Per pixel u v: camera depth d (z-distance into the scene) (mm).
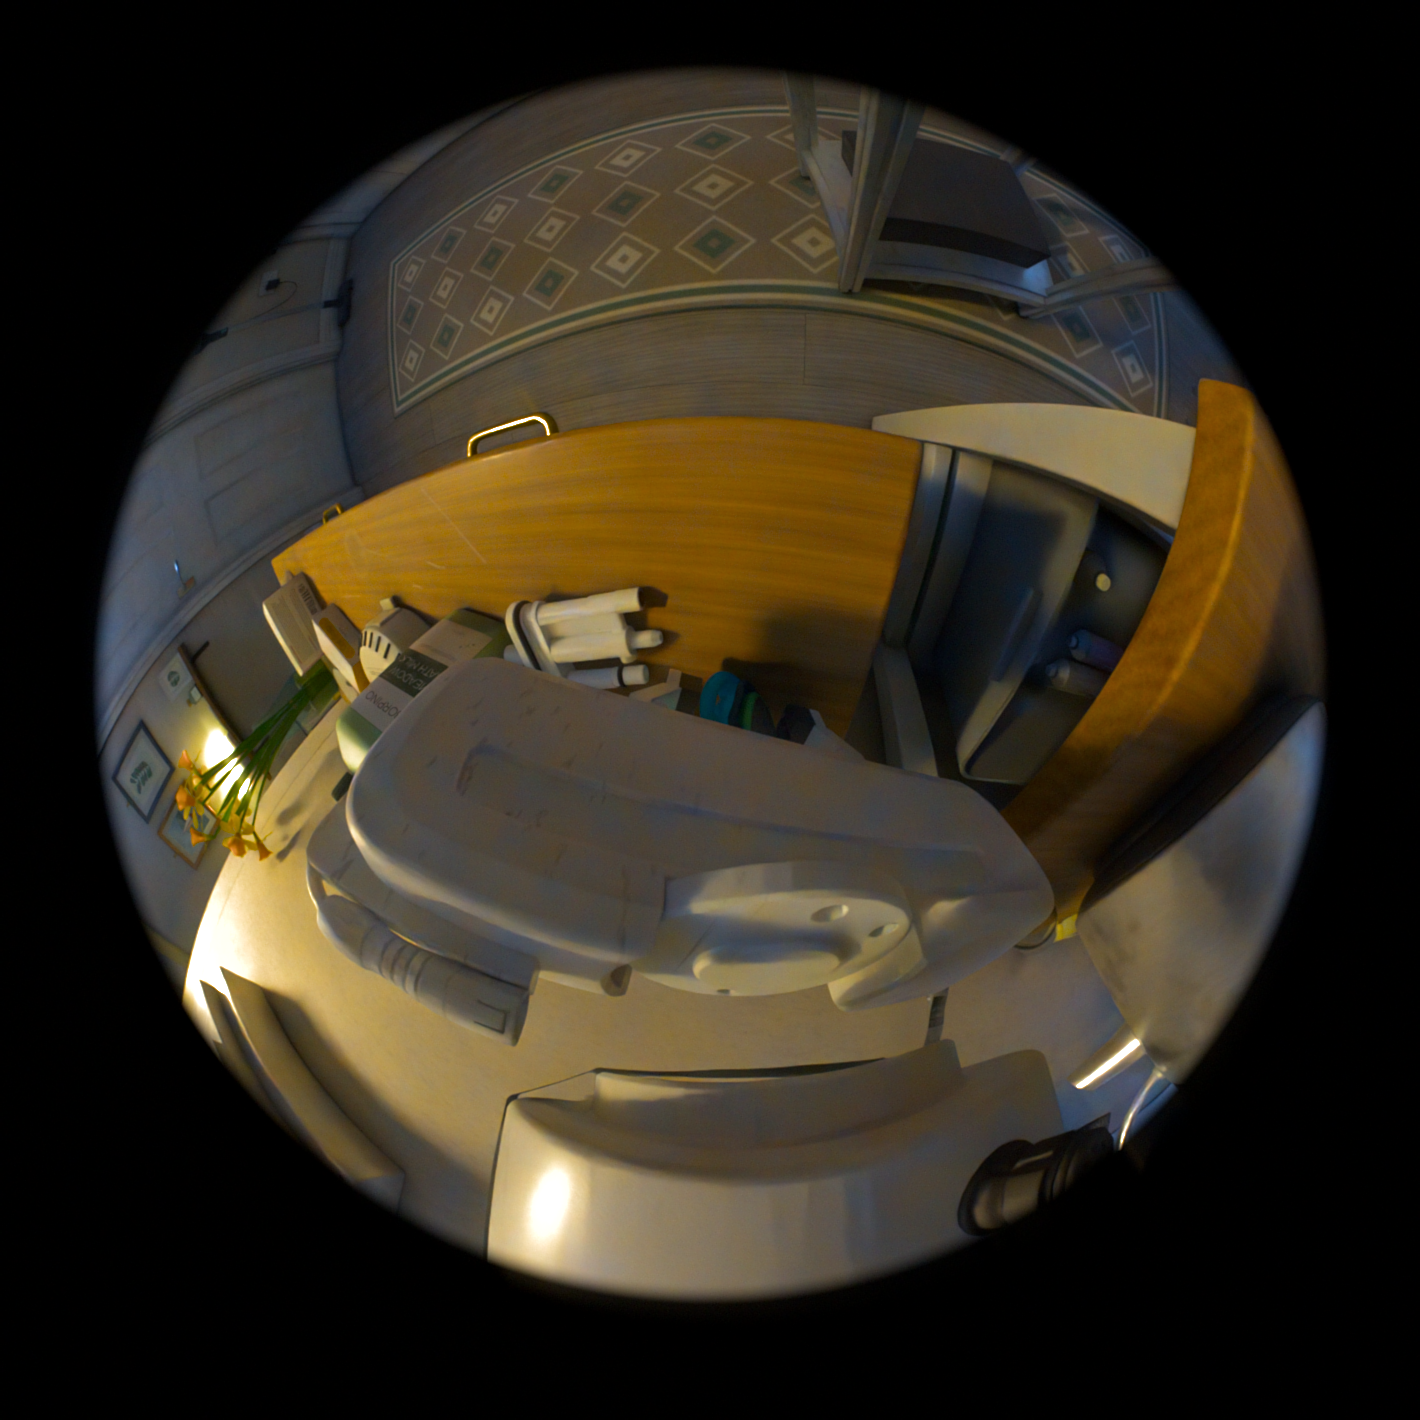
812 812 81
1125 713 64
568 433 108
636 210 282
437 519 144
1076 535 153
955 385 461
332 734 419
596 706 92
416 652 147
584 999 212
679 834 67
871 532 108
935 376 465
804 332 487
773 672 159
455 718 68
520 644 154
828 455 95
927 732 359
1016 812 121
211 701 338
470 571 163
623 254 386
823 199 177
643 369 612
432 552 160
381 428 750
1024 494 221
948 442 242
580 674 172
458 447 805
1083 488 103
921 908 57
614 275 431
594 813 65
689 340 548
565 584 155
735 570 131
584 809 65
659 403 668
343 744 105
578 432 107
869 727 454
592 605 144
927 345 422
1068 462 93
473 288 413
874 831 80
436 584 176
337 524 161
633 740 85
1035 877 64
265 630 633
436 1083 103
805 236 305
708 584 138
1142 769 63
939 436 261
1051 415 94
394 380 609
